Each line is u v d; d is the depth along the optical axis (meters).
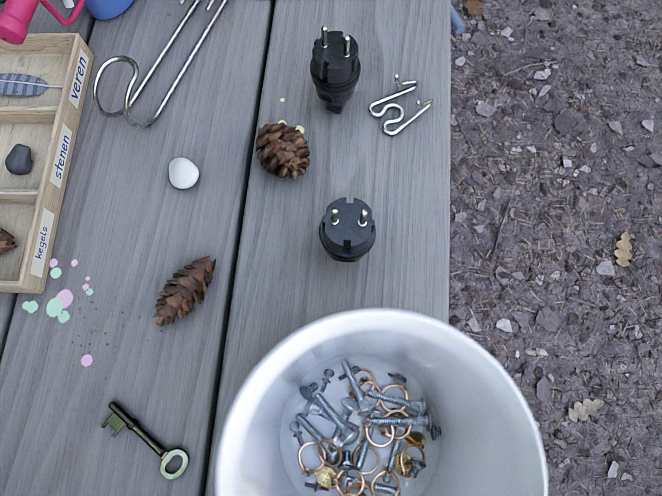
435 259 0.397
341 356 0.358
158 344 0.380
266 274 0.396
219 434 0.360
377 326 0.208
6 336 0.392
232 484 0.188
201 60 0.459
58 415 0.365
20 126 0.435
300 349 0.204
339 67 0.361
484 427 0.235
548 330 0.837
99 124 0.440
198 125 0.438
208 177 0.422
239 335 0.382
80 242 0.406
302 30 0.467
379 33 0.465
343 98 0.401
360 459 0.331
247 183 0.441
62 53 0.455
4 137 0.432
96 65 0.459
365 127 0.435
